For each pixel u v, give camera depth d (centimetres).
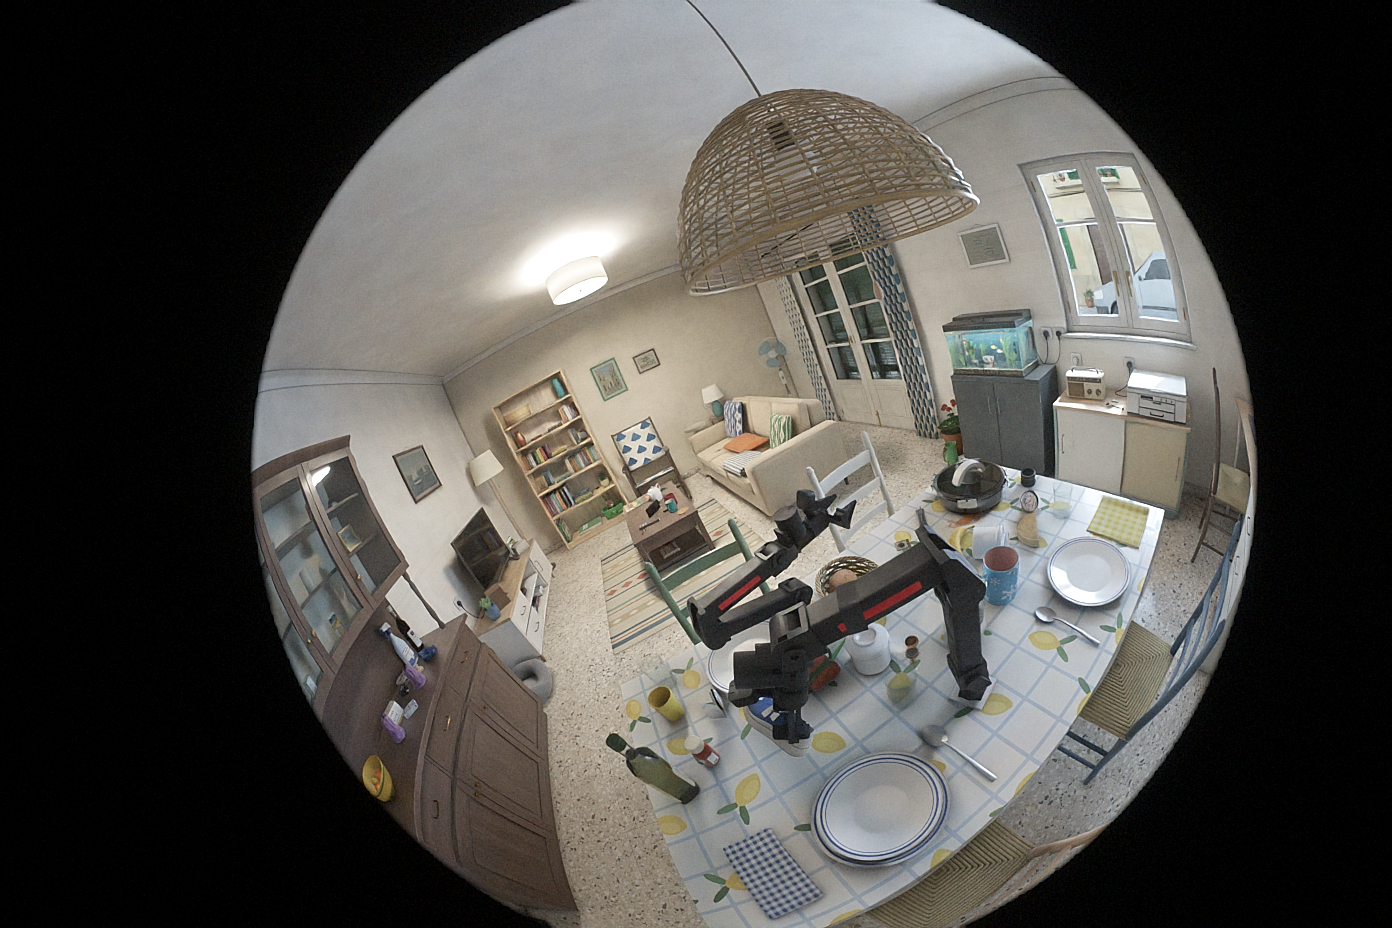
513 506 408.1
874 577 46.3
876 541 120.0
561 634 260.7
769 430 329.7
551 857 73.5
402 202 64.2
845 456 307.1
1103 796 37.9
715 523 346.5
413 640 124.0
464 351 305.7
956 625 47.1
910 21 45.4
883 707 66.2
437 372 304.5
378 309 117.5
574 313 395.6
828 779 53.4
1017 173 133.9
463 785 69.3
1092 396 155.3
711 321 470.1
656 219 247.4
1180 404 90.6
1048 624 62.6
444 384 340.1
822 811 45.7
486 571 246.5
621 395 442.6
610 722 166.2
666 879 75.0
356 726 49.9
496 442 385.3
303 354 72.3
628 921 49.3
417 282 129.2
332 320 82.2
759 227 32.0
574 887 64.6
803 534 90.6
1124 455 138.5
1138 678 49.1
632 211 212.3
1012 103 94.6
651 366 449.9
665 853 88.2
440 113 35.4
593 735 158.8
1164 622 77.3
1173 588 84.8
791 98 28.1
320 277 48.8
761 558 88.0
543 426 406.5
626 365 437.3
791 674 47.2
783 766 61.0
